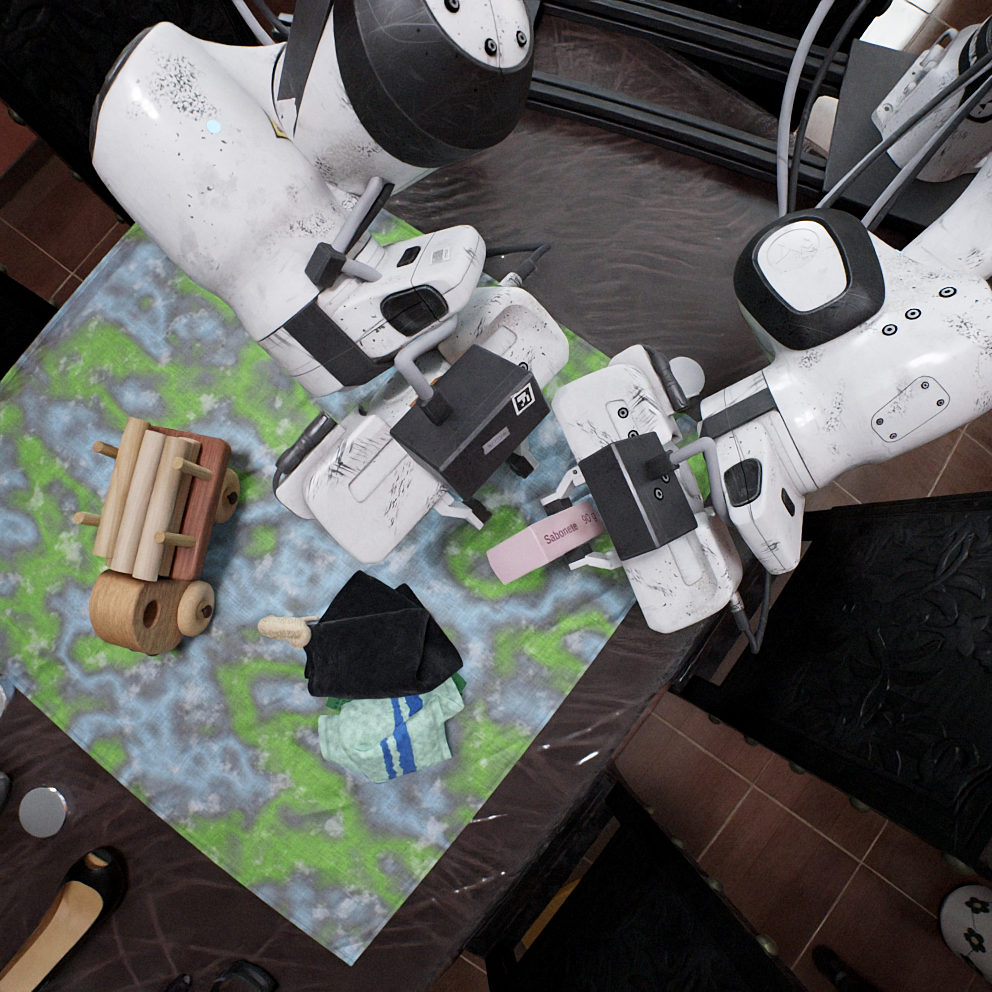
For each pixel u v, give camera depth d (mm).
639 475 323
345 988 650
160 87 208
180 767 680
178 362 743
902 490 1522
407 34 196
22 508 717
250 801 676
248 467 727
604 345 752
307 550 715
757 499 305
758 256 337
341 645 660
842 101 758
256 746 685
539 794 684
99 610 545
